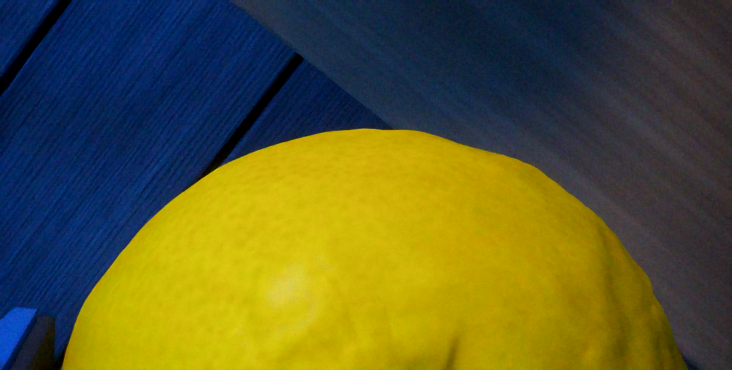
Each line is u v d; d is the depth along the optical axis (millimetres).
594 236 182
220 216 177
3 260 1219
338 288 168
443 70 429
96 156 1198
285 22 429
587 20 424
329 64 430
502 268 171
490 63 428
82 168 1201
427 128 432
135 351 173
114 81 1186
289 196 176
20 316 189
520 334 168
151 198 1203
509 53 427
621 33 424
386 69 430
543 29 425
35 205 1209
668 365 181
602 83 427
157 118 1190
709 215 432
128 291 179
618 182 432
